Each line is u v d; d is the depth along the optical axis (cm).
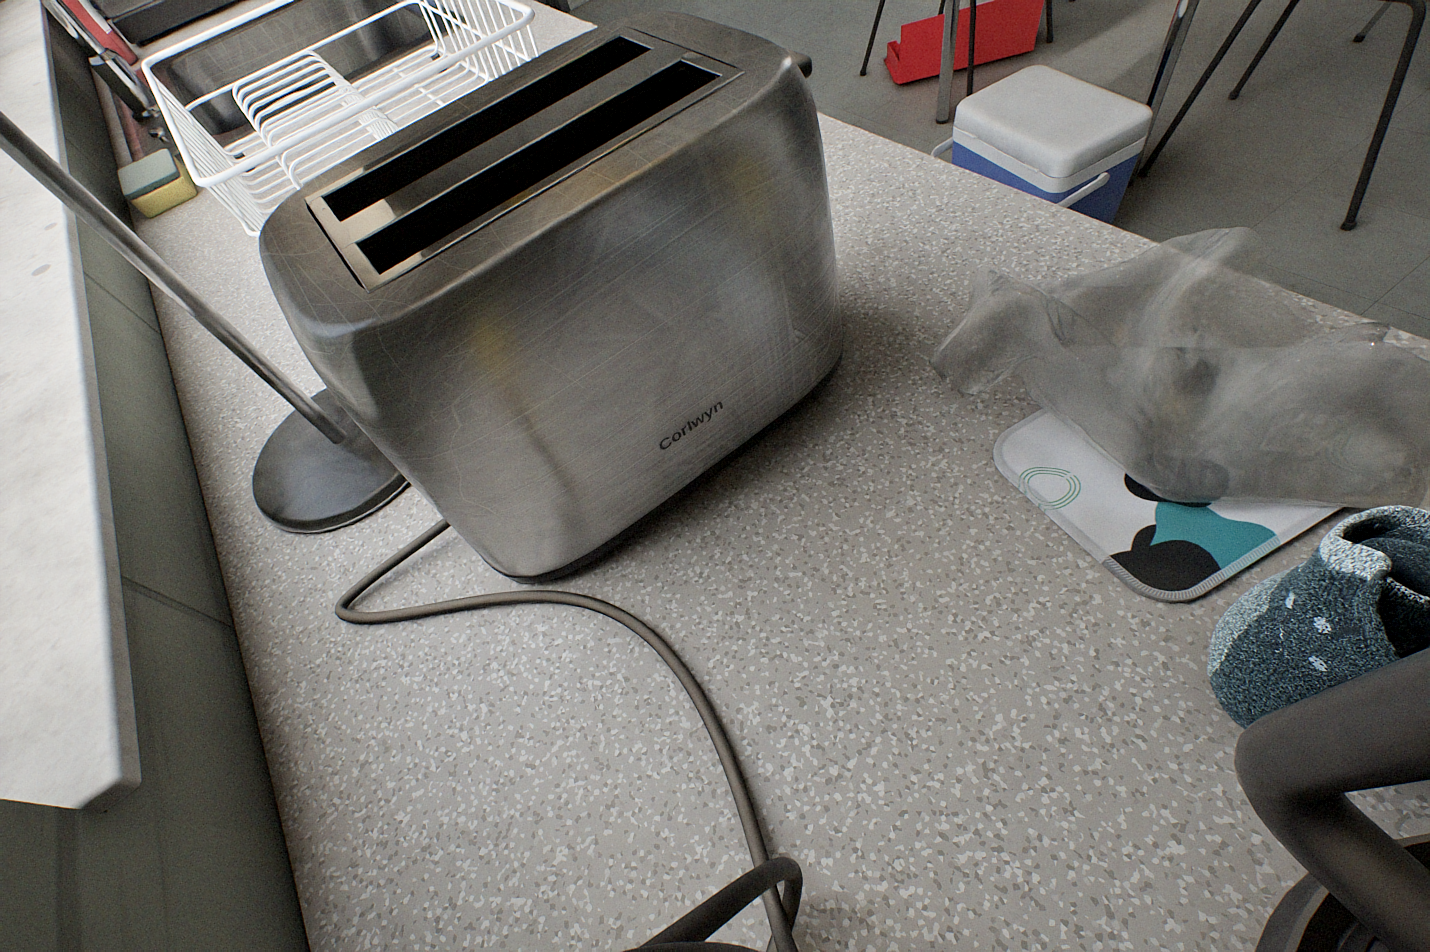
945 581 33.1
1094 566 32.0
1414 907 18.4
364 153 31.8
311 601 41.0
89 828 24.6
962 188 50.8
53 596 31.4
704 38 31.1
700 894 27.6
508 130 29.7
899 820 27.6
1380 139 143.8
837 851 27.4
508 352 26.0
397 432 26.7
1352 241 153.7
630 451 33.4
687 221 27.4
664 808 29.8
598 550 37.0
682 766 30.7
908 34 218.9
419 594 39.5
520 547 34.2
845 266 48.4
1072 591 31.5
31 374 43.9
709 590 35.6
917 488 36.5
